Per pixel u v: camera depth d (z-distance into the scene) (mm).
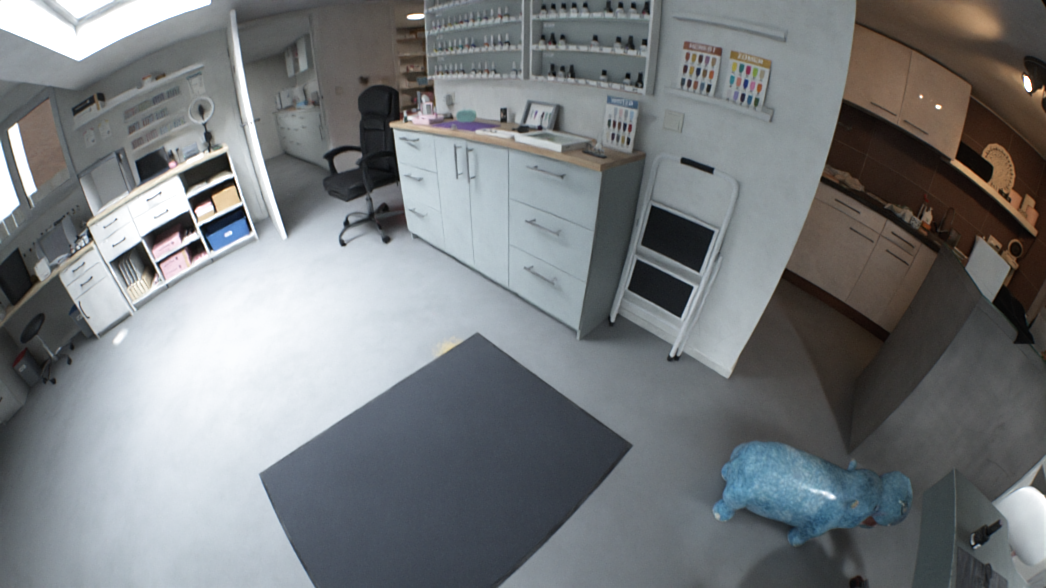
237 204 2326
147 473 1003
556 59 1291
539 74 1384
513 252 1684
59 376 1317
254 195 2814
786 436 1221
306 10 2072
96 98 1014
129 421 1186
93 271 1455
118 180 1615
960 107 563
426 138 1713
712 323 1439
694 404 1388
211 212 2189
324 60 2545
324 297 1961
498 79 1581
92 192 1376
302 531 973
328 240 2513
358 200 3115
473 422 1346
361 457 1214
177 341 1668
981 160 605
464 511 1079
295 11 2007
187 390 1392
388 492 1117
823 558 792
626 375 1521
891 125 1190
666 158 1226
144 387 1372
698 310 1399
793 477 796
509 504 1100
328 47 2484
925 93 751
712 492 1086
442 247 2159
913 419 773
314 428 1301
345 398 1423
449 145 1612
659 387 1465
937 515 253
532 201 1423
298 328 1757
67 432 1006
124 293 1787
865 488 667
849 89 1204
